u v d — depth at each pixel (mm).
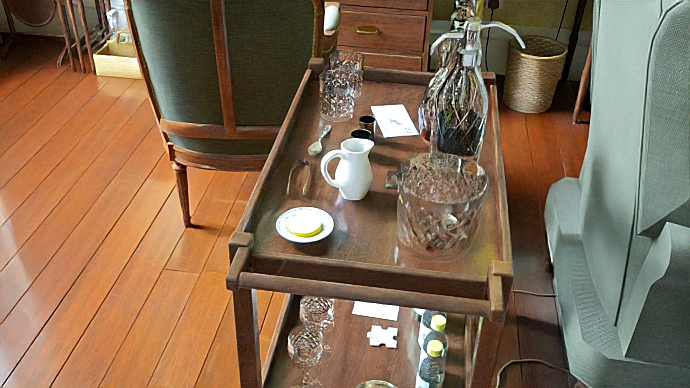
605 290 1548
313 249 1108
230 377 1762
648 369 1440
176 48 1805
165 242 2204
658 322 1380
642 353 1433
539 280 2100
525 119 2958
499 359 1836
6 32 3584
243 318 1132
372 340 1552
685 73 1123
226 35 1756
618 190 1410
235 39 1774
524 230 2305
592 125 1654
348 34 2757
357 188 1197
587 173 1724
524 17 3176
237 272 997
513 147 2755
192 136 1994
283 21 1762
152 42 1818
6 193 2404
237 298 1108
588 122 2944
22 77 3158
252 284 990
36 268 2087
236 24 1747
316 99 1544
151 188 2452
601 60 1514
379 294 971
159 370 1776
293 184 1261
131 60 3131
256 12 1730
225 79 1840
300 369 1483
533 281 2096
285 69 1859
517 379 1782
